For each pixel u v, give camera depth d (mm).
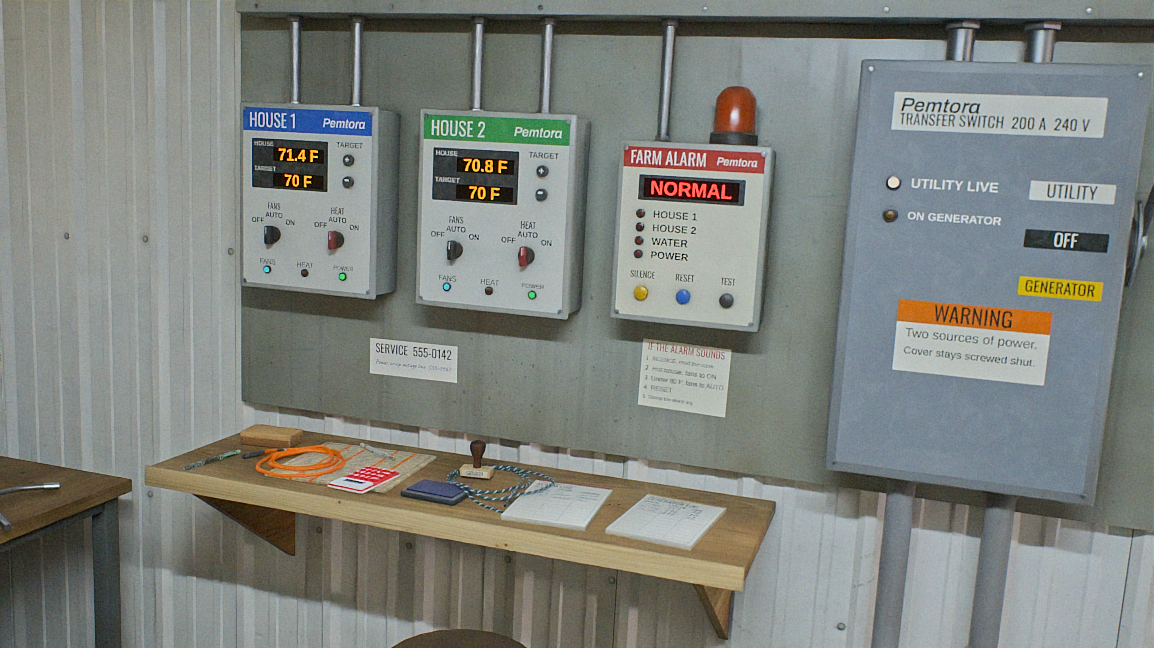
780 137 1825
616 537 1707
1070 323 1580
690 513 1815
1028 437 1622
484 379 2073
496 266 1917
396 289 2108
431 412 2121
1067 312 1579
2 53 2389
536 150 1861
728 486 1984
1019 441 1627
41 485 2118
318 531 2297
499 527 1718
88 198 2370
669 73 1823
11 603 2593
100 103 2319
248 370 2250
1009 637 1857
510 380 2055
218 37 2201
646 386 1967
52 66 2351
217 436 2344
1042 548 1817
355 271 2012
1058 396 1600
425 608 2218
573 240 1899
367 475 1921
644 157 1810
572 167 1845
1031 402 1613
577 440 2028
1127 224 1537
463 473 1972
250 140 2046
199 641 2446
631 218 1833
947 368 1646
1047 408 1607
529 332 2028
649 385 1965
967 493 1808
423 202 1946
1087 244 1558
